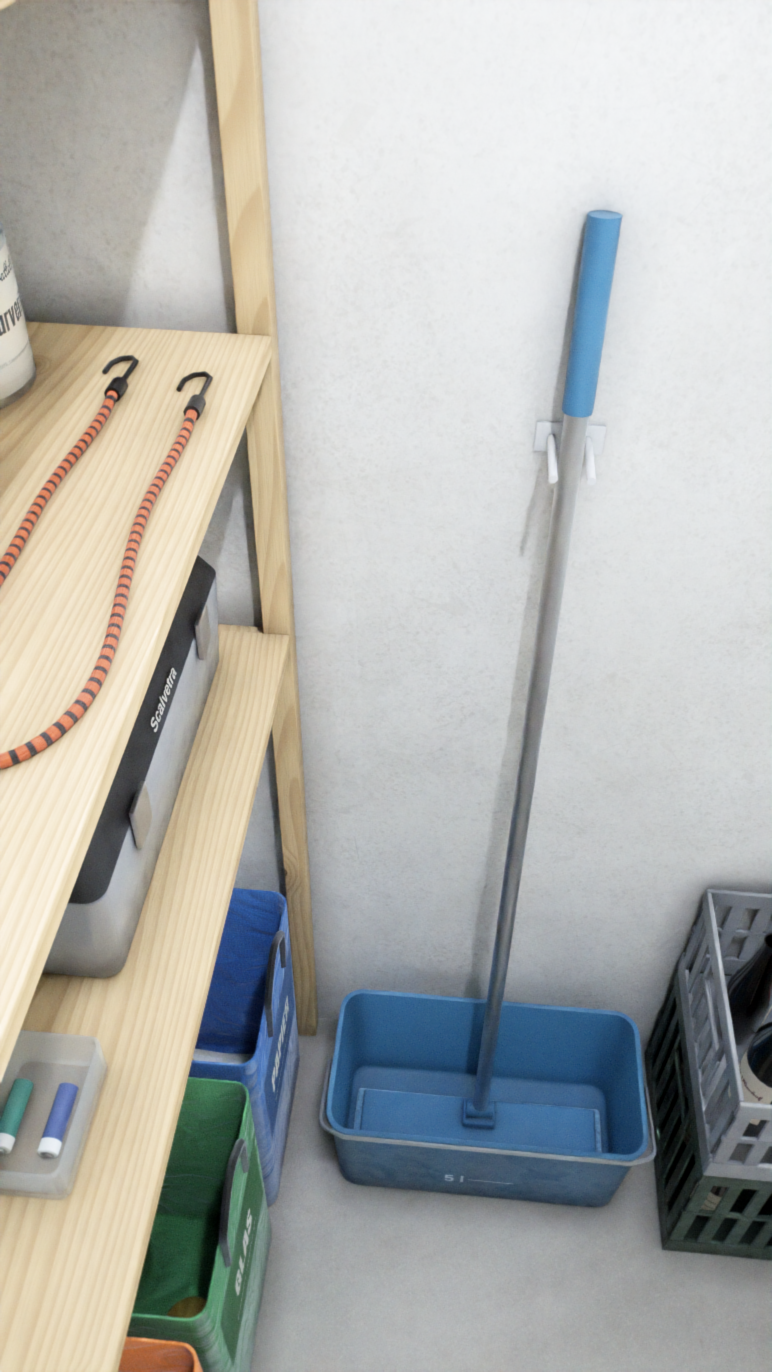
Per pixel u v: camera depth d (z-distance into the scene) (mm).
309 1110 1654
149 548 680
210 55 794
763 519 1031
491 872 1455
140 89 814
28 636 615
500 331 923
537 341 926
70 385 834
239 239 853
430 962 1624
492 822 1381
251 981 1585
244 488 1057
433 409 980
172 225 884
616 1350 1424
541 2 753
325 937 1600
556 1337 1433
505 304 906
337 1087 1501
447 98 800
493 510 1050
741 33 756
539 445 992
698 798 1316
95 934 780
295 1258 1498
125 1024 805
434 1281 1480
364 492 1048
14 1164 728
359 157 835
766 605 1102
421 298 909
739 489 1011
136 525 684
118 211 879
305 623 1173
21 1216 703
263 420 964
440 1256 1504
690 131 802
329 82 800
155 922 872
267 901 1438
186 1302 1343
